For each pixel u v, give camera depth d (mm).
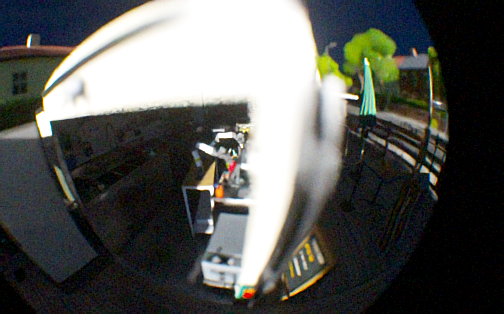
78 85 530
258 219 432
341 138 2497
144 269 1217
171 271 1225
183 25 366
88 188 1417
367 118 1708
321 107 372
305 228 413
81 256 890
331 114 319
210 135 5437
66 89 513
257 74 339
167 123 4092
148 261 1352
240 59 343
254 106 3875
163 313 638
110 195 1609
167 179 2913
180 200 2671
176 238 1774
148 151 2907
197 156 1713
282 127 347
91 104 581
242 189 1297
